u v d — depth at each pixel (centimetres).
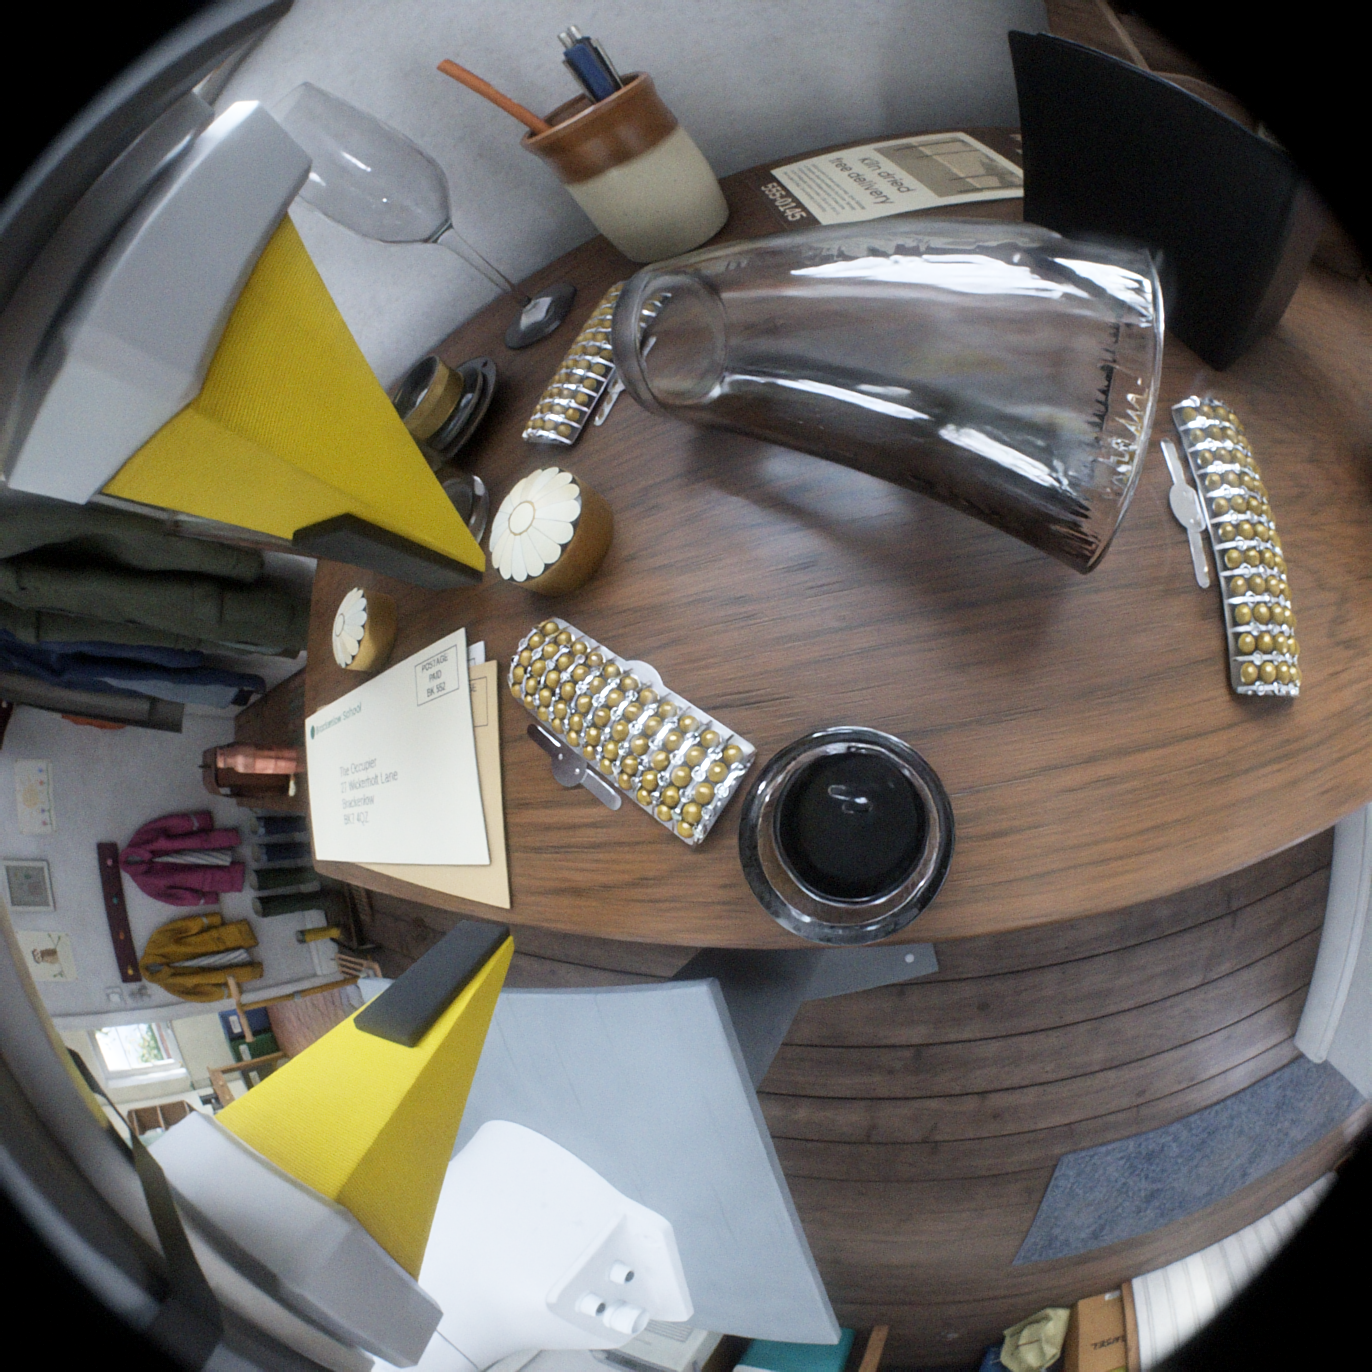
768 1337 10.7
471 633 21.9
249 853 156.1
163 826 117.9
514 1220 13.8
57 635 31.6
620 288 18.5
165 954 100.9
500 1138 19.8
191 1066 195.8
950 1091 66.3
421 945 145.5
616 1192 17.3
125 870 95.5
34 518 15.7
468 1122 23.4
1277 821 5.8
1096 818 9.7
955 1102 65.1
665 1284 14.1
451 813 20.8
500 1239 12.3
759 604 15.3
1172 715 8.6
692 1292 14.0
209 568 42.9
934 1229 55.7
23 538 15.0
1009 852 10.9
